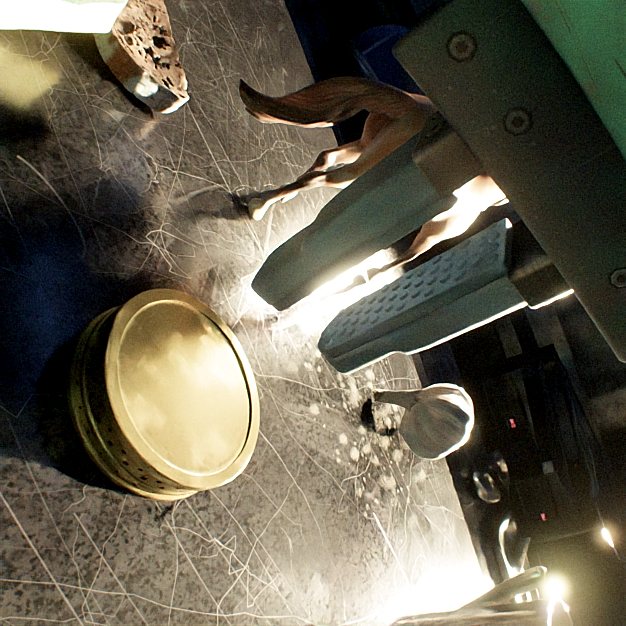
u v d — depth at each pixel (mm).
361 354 132
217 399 196
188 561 180
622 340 96
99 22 211
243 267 285
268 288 127
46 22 194
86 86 225
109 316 178
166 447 166
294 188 295
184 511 188
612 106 69
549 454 1295
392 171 99
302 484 256
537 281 101
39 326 165
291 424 268
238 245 288
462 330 117
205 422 186
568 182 80
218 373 203
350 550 269
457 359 3143
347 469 298
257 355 265
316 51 1152
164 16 280
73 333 176
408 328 121
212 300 251
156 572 166
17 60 193
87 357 166
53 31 217
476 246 114
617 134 72
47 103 201
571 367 2756
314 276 120
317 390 303
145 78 239
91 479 160
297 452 263
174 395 178
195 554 184
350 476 298
